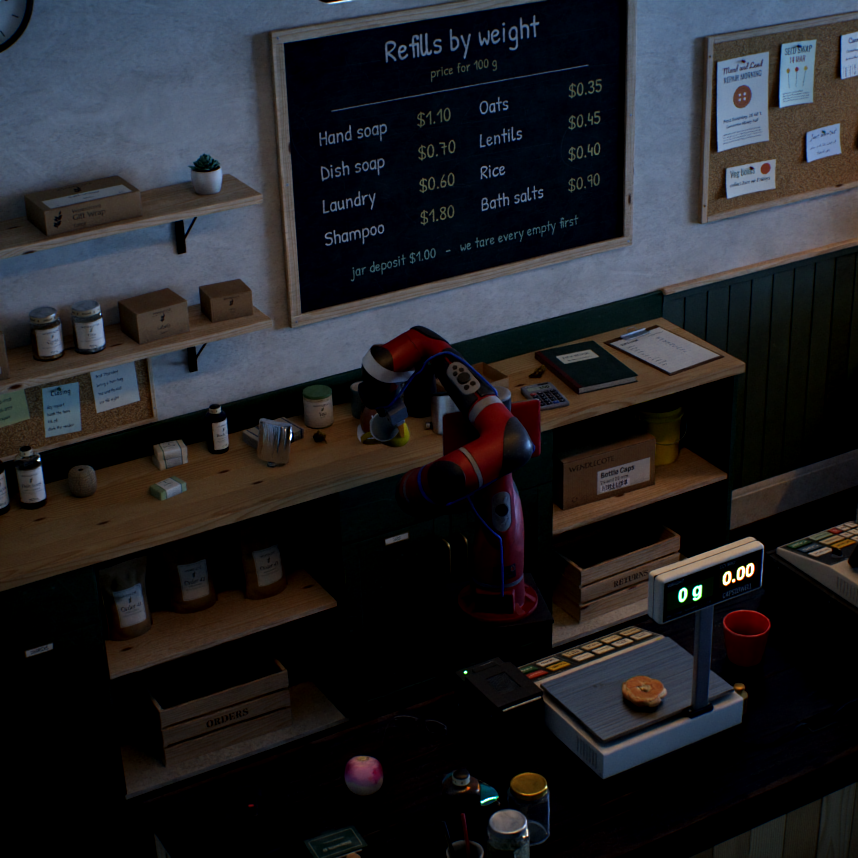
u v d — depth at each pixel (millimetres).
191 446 4933
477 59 4928
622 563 5501
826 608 3930
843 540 4047
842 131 5753
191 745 4914
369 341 5135
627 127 5280
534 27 4982
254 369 4972
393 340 4220
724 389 5419
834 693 3758
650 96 5307
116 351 4518
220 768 4998
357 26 4683
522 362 5376
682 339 5482
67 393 4686
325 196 4853
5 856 4733
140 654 4701
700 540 5754
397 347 4199
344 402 5155
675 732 3523
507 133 5079
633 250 5511
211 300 4636
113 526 4531
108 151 4486
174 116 4541
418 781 3536
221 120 4615
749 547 3411
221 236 4751
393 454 4847
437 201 5048
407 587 5005
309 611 4880
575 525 5270
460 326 5283
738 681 3813
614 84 5204
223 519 4570
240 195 4513
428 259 5112
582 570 5423
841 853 3751
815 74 5595
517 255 5271
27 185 4409
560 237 5327
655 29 5217
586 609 5494
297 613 4864
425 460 4836
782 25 5436
